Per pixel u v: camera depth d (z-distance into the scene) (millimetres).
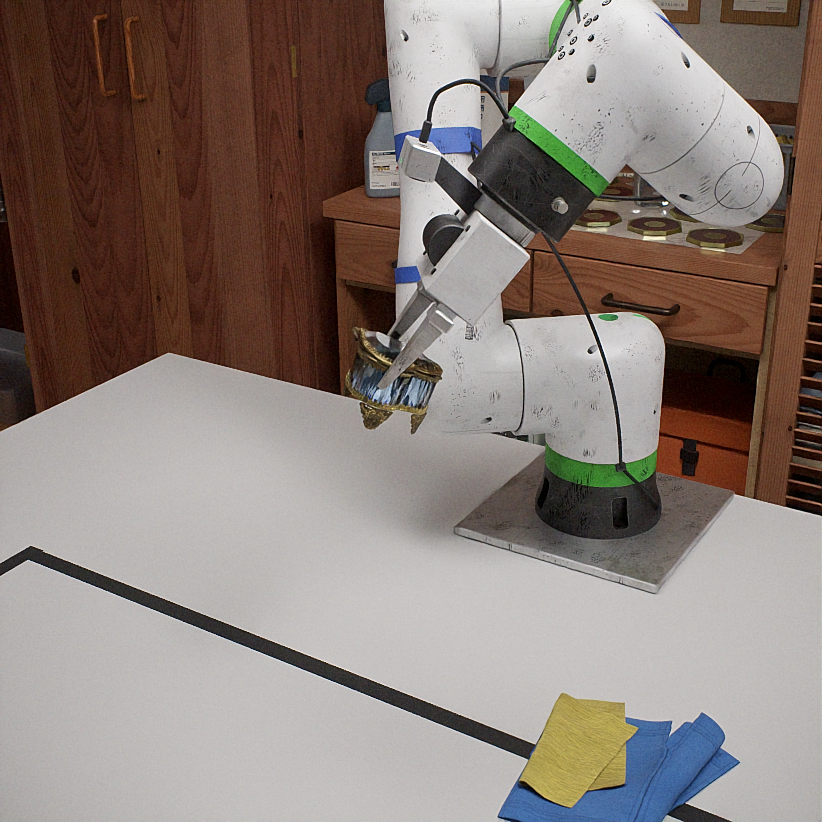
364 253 2497
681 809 1091
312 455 1732
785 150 2342
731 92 1045
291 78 2496
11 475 1689
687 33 2548
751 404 2476
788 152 2341
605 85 991
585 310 1309
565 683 1256
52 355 3178
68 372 3171
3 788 1128
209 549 1505
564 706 1209
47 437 1796
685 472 2501
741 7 2468
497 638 1329
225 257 2758
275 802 1106
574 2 1325
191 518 1575
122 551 1503
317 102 2571
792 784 1118
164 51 2636
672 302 2194
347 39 2618
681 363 2788
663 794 1080
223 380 1978
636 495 1488
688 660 1289
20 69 2870
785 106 2483
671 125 1015
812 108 1929
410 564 1467
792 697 1231
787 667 1276
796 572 1440
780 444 2160
